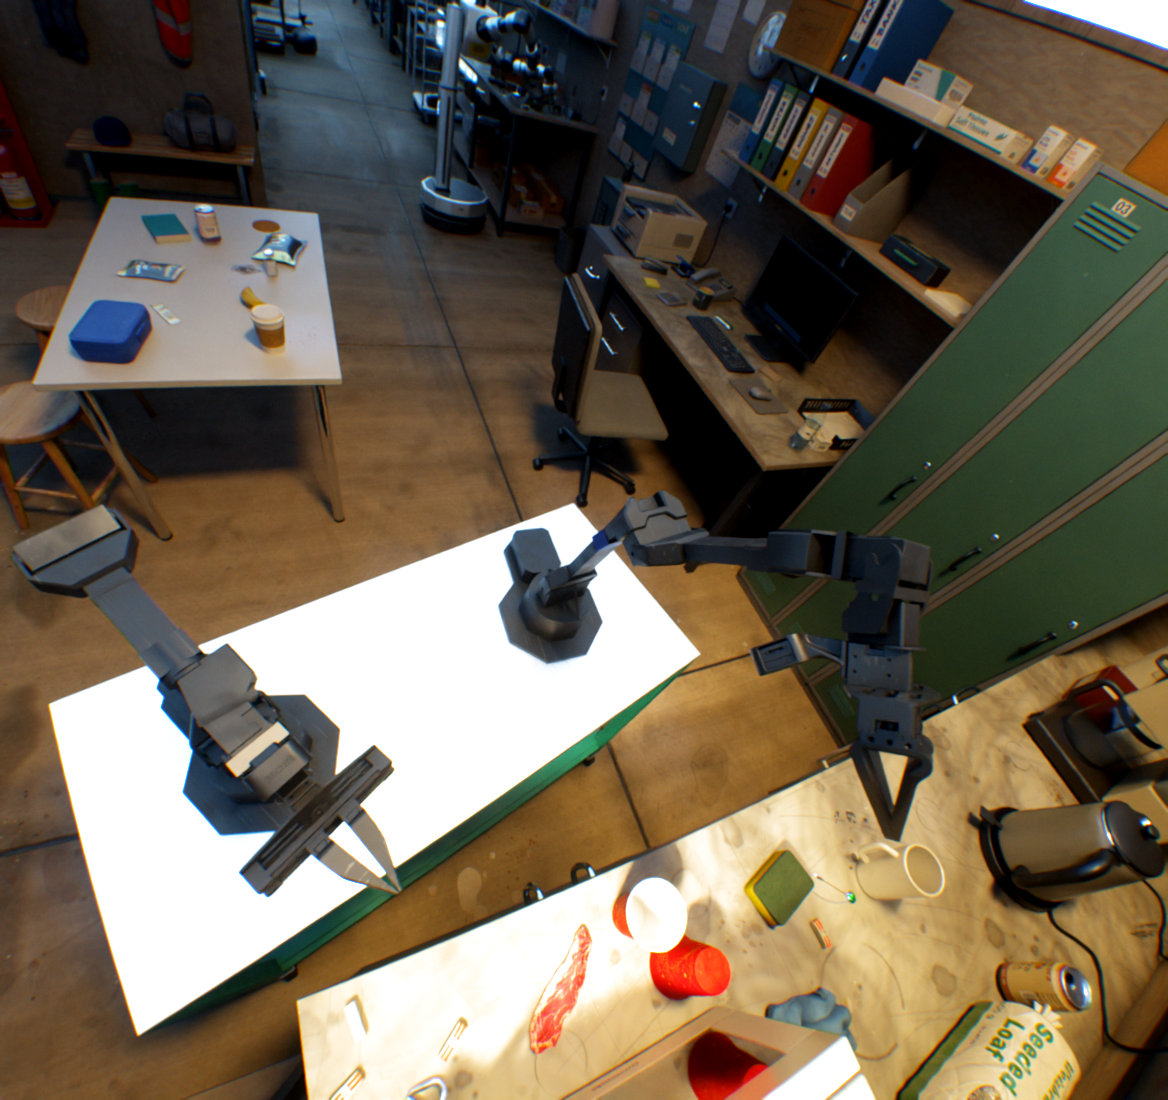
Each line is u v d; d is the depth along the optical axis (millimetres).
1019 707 1135
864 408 2142
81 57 2330
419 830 728
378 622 906
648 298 2359
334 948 1233
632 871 714
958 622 1515
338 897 653
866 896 778
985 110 1558
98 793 641
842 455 1965
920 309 1876
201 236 1672
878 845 746
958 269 1732
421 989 572
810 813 840
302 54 6236
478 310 3292
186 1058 1032
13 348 2078
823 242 2200
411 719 821
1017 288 1247
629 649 1018
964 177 1657
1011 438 1318
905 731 314
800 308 2162
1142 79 1202
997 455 1356
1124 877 708
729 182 2632
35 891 1119
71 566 475
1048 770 1042
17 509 1571
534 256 4049
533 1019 576
